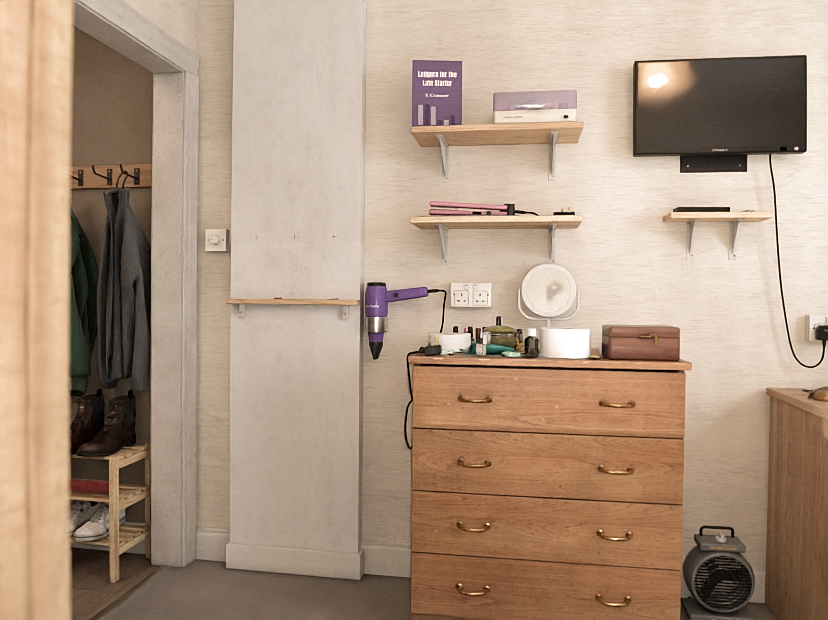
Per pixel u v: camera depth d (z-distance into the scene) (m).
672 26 2.235
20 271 0.849
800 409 1.924
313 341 2.394
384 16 2.402
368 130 2.415
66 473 0.928
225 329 2.514
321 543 2.395
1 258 0.817
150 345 2.489
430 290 2.324
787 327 2.153
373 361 2.419
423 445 1.931
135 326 2.421
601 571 1.849
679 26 2.231
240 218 2.437
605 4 2.271
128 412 2.493
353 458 2.373
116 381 2.545
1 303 0.818
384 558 2.403
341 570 2.369
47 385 0.889
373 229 2.415
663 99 2.171
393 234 2.402
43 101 0.874
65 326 0.924
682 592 2.230
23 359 0.856
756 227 2.196
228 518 2.519
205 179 2.523
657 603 1.824
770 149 2.117
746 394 2.205
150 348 2.489
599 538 1.849
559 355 1.878
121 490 2.444
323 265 2.385
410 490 2.400
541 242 2.315
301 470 2.406
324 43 2.378
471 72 2.351
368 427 2.424
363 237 2.407
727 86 2.137
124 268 2.409
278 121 2.410
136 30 2.109
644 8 2.250
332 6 2.372
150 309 2.516
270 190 2.417
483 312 2.350
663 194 2.245
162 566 2.442
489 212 2.176
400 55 2.393
